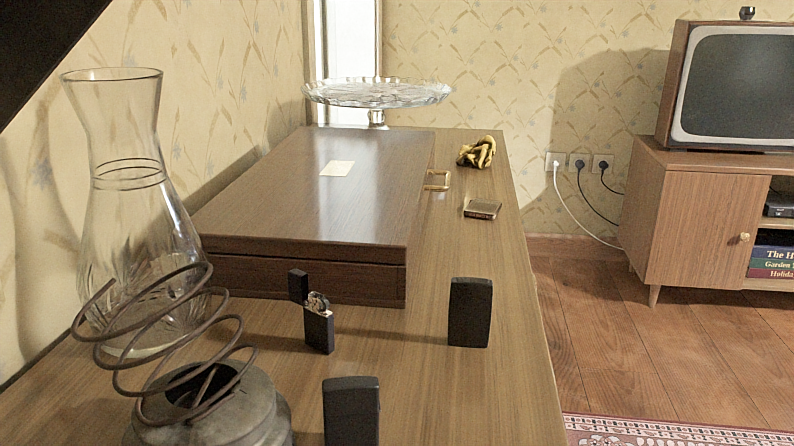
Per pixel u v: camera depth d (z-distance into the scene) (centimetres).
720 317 222.8
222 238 58.3
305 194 69.7
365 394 39.1
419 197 69.7
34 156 51.2
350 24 231.8
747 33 195.4
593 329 213.9
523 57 240.9
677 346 204.5
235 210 64.5
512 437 42.4
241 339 53.6
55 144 53.7
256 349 39.7
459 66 245.3
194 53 80.0
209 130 86.1
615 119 245.8
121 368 33.3
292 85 126.0
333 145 90.8
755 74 199.5
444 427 43.3
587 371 190.6
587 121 247.5
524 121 250.7
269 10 108.9
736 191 201.6
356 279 58.3
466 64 244.6
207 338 53.7
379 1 230.1
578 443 159.7
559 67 240.6
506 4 234.0
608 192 257.9
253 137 104.4
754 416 171.5
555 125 249.7
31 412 44.3
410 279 62.4
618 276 253.2
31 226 51.3
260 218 62.4
